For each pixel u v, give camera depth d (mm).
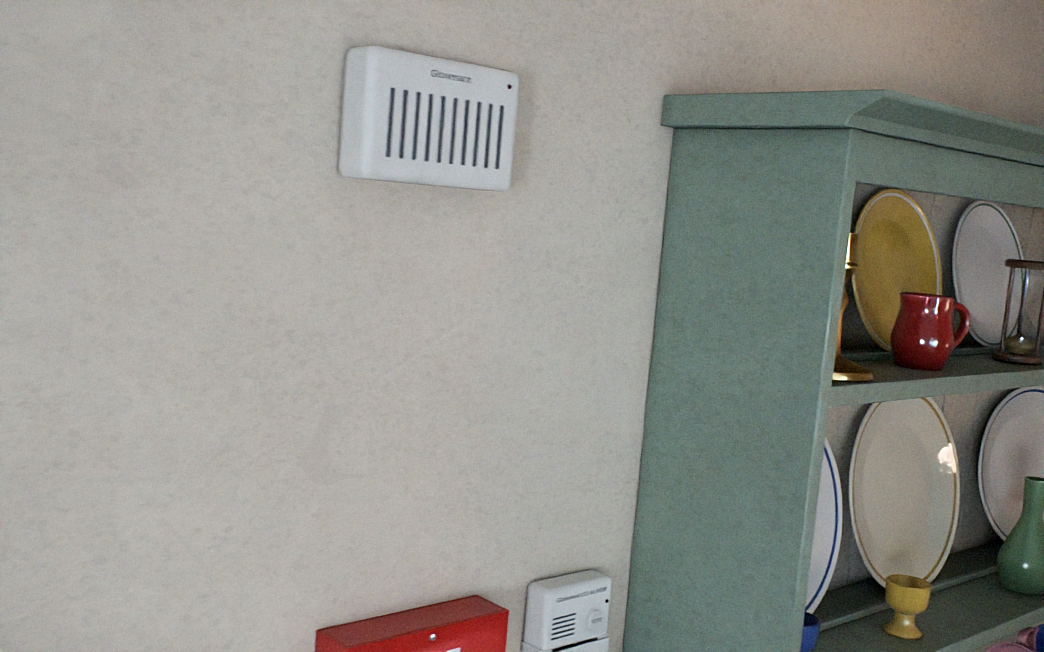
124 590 792
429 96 855
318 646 903
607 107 1040
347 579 920
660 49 1077
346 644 881
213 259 800
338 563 912
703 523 1082
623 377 1109
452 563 994
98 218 741
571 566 1099
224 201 799
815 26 1236
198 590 830
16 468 729
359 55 828
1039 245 1649
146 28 744
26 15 694
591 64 1019
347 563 918
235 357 823
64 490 753
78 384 749
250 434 841
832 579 1396
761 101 1000
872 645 1217
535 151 989
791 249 1002
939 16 1406
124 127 744
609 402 1101
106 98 734
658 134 1092
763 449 1028
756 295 1031
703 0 1107
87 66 723
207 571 833
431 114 859
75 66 718
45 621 757
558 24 986
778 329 1014
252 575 859
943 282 1474
